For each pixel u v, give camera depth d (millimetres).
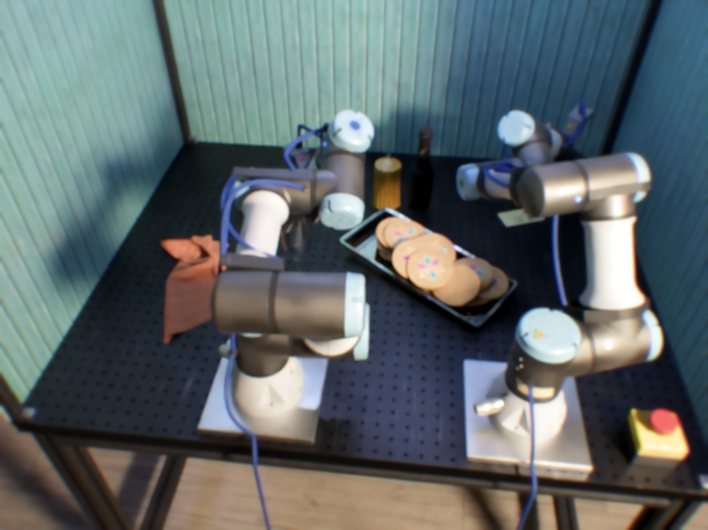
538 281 1257
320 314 660
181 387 1056
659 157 1242
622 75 1422
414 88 1503
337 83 1517
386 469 972
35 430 1015
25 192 996
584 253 1324
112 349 1120
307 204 825
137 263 1299
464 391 1035
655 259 1224
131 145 1363
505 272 1278
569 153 1170
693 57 1122
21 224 992
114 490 1851
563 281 1257
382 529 1761
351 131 840
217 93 1574
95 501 1207
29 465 1913
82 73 1140
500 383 959
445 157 1617
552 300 1216
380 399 1044
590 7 1327
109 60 1237
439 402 1033
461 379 1069
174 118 1597
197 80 1555
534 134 1075
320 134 927
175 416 1012
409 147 1619
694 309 1047
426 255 1226
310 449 966
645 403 1031
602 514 1795
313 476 1885
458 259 1297
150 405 1028
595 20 1345
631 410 959
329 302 659
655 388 1055
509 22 1368
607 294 876
